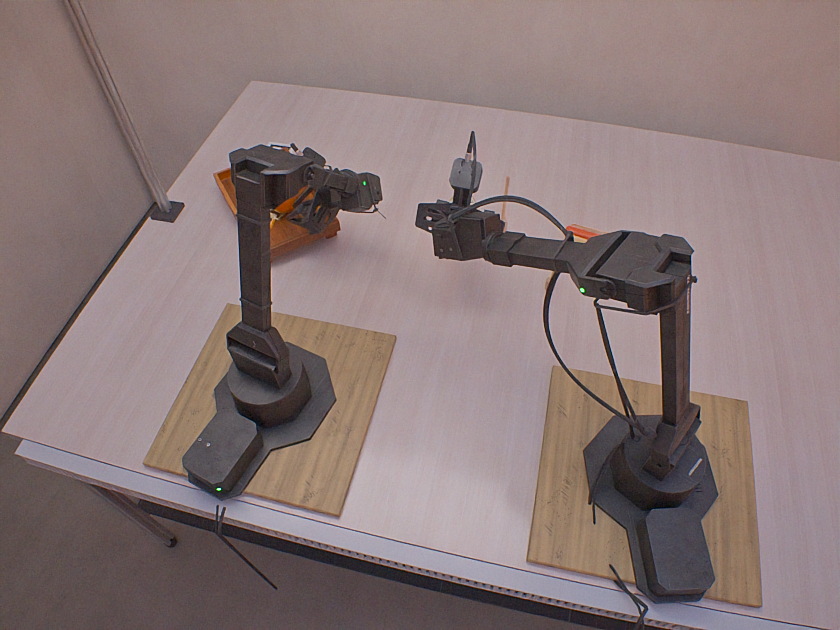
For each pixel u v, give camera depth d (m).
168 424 0.979
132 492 0.949
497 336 1.097
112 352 1.088
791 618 0.786
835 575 0.818
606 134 1.471
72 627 1.471
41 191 1.853
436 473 0.937
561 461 0.930
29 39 1.673
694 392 1.000
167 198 1.290
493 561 0.852
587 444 0.947
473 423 0.990
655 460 0.787
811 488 0.903
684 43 1.436
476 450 0.960
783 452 0.942
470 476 0.933
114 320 1.134
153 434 0.984
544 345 1.083
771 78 1.444
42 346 1.982
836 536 0.854
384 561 0.878
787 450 0.944
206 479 0.864
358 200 0.969
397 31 1.607
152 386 1.042
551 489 0.902
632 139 1.458
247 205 0.750
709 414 0.974
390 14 1.571
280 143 1.468
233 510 0.906
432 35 1.592
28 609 1.496
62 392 1.035
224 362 1.054
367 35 1.638
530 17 1.486
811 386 1.017
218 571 1.568
